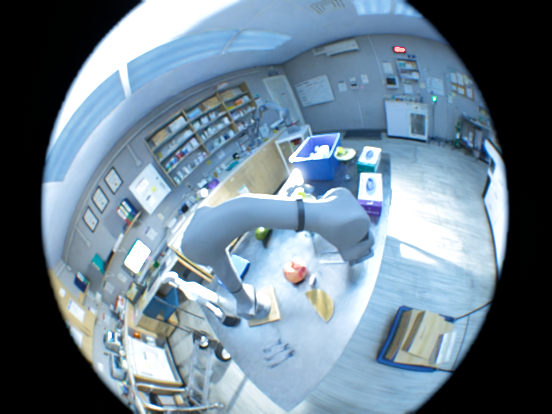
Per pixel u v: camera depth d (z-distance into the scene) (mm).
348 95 2493
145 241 1497
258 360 332
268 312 450
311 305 426
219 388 640
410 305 610
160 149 1481
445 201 822
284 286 527
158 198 1431
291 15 580
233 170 1906
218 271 238
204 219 154
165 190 1493
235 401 502
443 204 833
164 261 1489
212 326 495
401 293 741
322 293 417
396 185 1488
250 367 314
